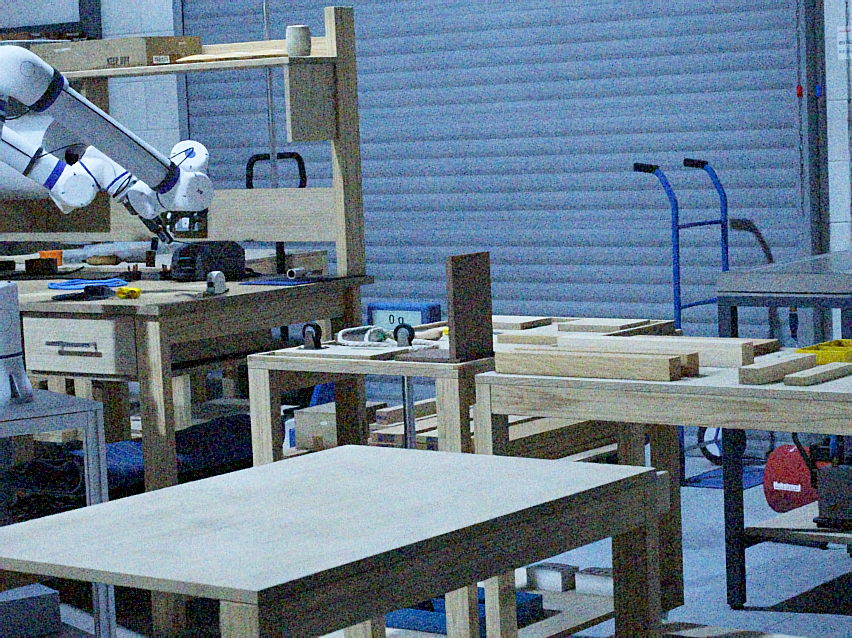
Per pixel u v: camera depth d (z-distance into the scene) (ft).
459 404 14.831
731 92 26.240
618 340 14.794
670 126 26.760
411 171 29.319
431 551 9.045
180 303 18.328
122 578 8.612
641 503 10.387
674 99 26.719
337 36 20.021
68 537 9.394
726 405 13.347
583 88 27.517
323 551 8.840
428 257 29.259
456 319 15.002
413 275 29.450
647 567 10.448
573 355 14.136
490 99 28.433
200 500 10.165
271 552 8.868
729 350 14.268
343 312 20.371
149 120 32.503
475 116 28.585
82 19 32.732
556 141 27.823
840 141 25.574
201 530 9.416
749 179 26.162
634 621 10.522
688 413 13.521
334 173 20.184
